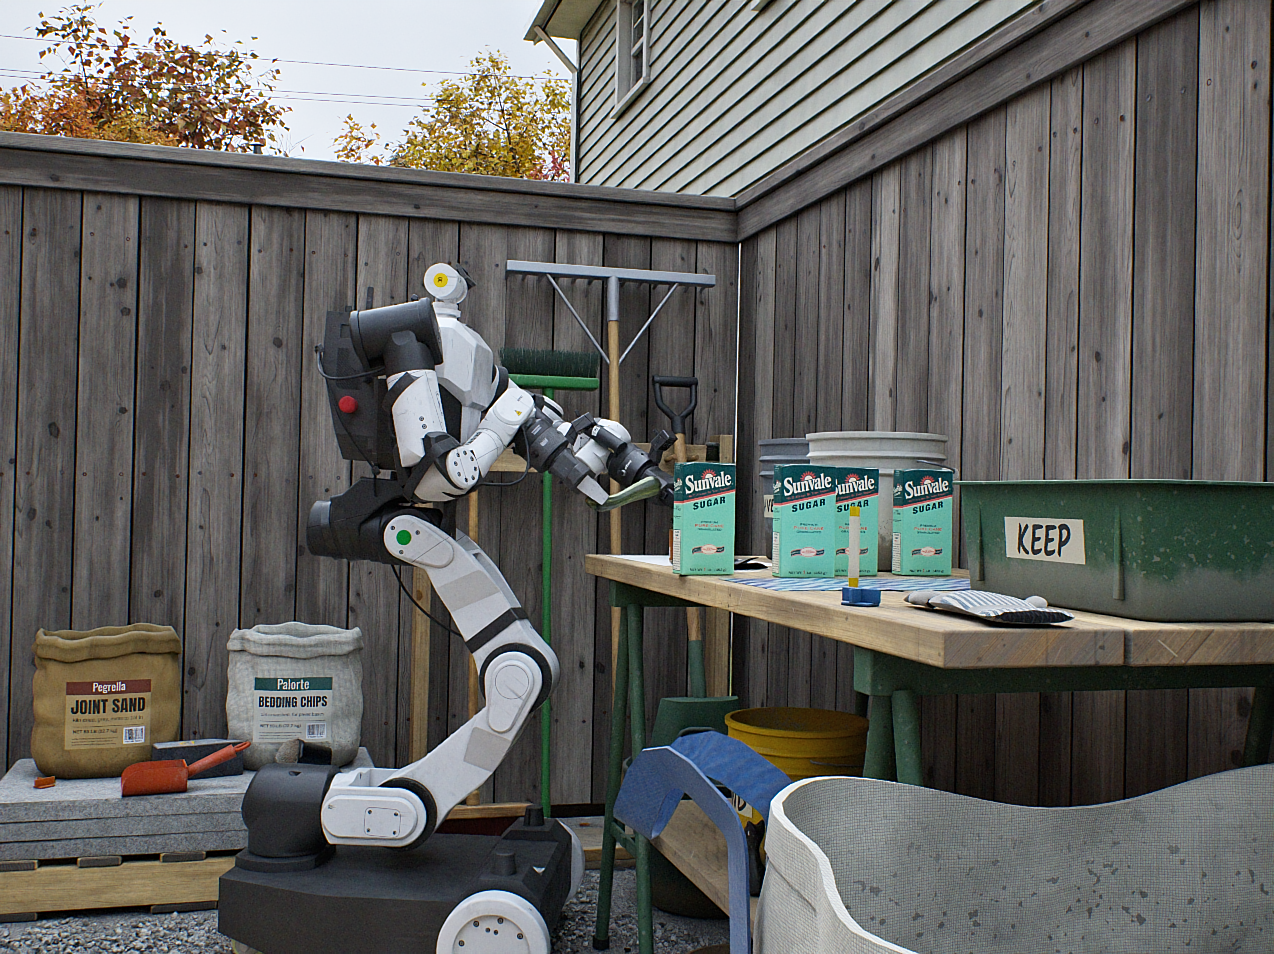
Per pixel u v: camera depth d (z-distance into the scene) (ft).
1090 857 4.334
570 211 11.737
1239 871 4.402
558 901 8.373
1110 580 4.575
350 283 11.237
